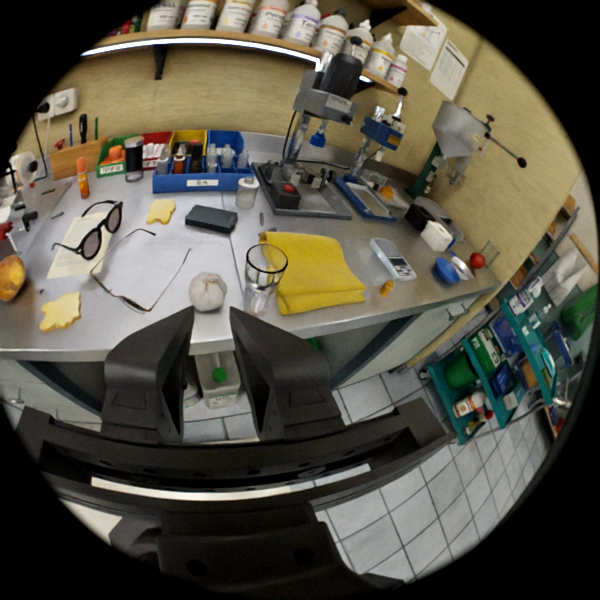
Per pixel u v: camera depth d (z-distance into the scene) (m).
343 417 1.074
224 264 0.359
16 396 0.257
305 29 0.309
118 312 0.251
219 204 0.462
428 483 0.849
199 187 0.471
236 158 0.559
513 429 1.159
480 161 0.700
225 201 0.475
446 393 1.152
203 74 0.458
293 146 0.570
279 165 0.621
